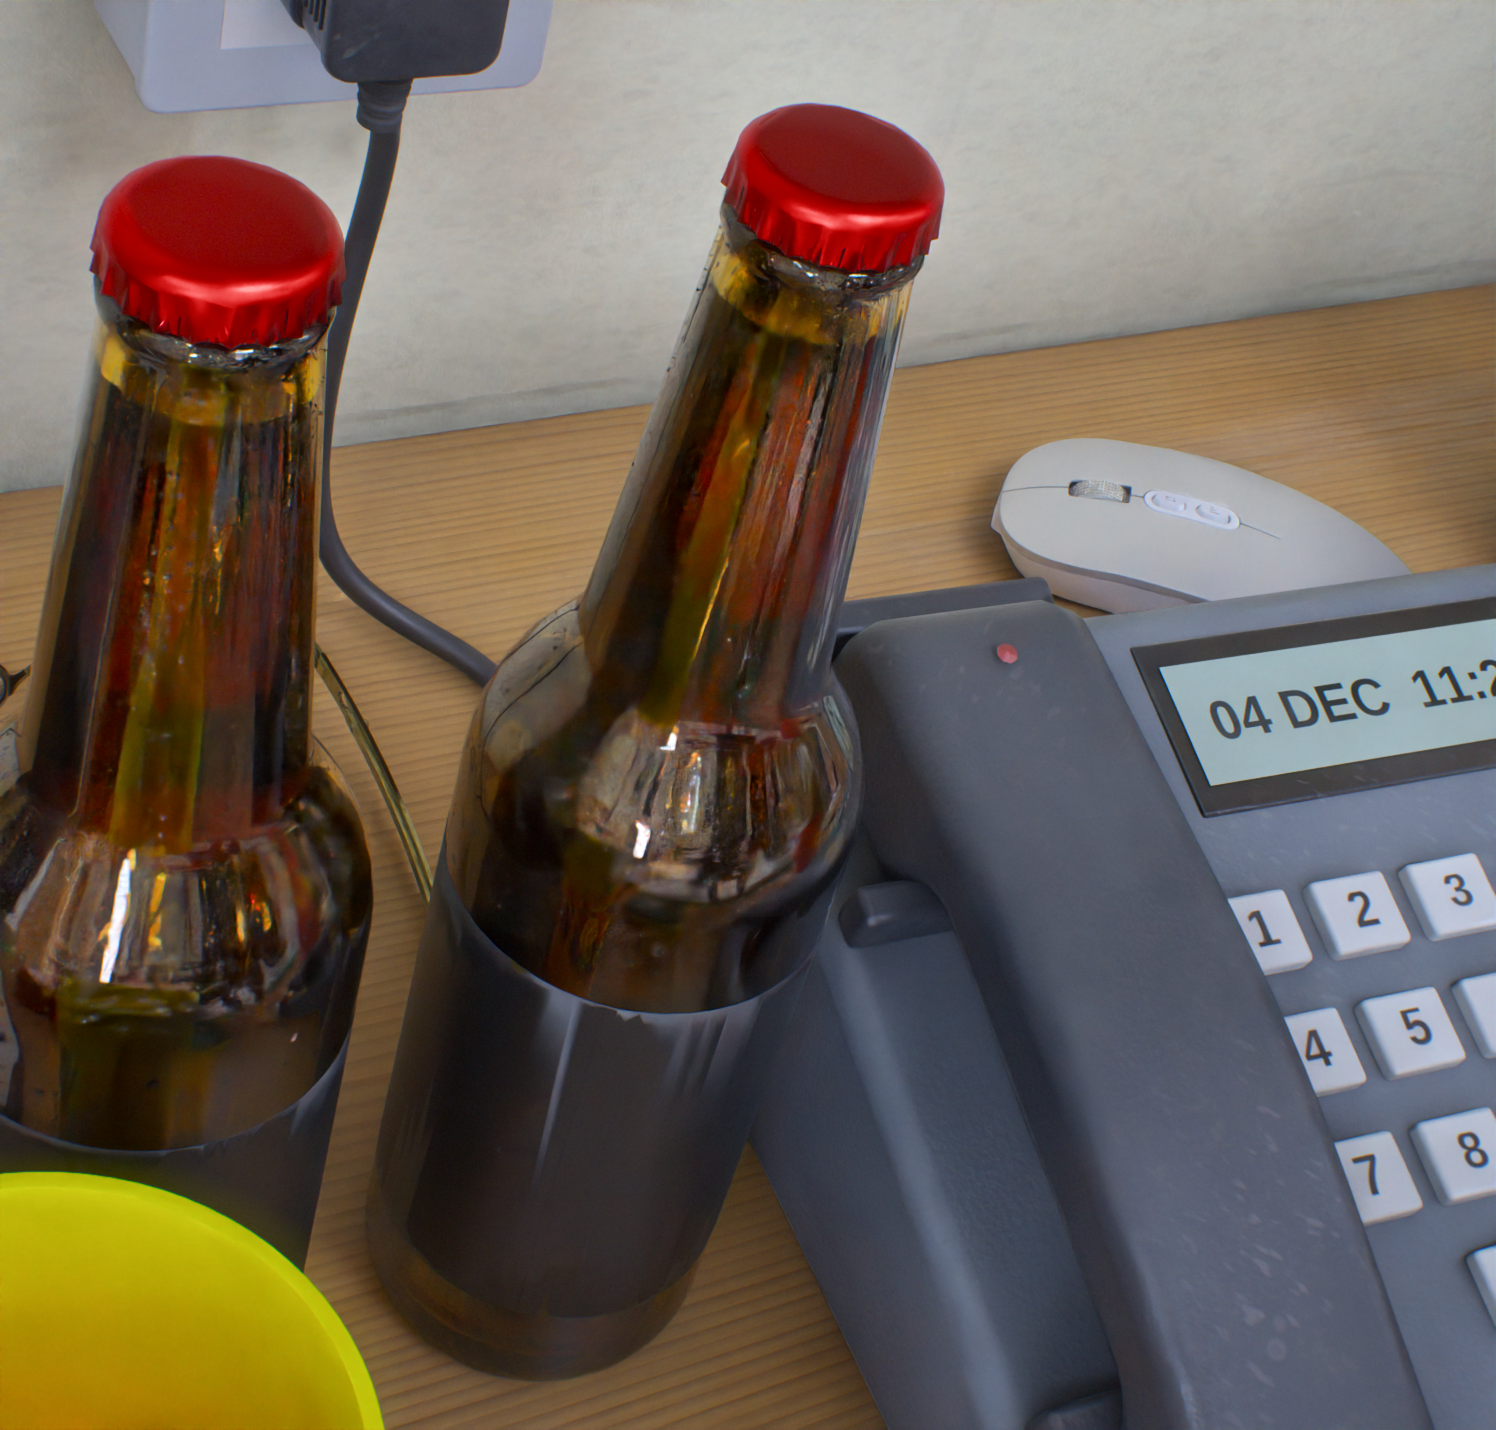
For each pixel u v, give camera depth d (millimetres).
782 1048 489
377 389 640
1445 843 523
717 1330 487
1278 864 507
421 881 540
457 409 657
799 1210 491
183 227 293
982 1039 468
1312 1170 429
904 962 471
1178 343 750
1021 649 471
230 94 518
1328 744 525
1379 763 527
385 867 549
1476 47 736
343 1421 325
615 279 650
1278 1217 423
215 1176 372
